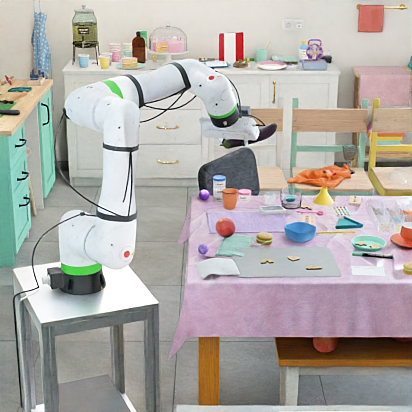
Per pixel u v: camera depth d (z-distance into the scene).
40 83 5.650
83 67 5.940
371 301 2.877
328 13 6.155
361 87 5.980
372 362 3.012
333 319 2.897
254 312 2.889
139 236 5.295
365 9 6.084
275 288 2.865
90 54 6.245
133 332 4.157
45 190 5.704
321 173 4.799
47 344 2.770
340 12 6.153
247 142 3.203
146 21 6.171
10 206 4.762
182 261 4.945
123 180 2.702
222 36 6.046
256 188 4.074
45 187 5.704
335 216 3.429
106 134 2.677
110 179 2.702
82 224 2.838
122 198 2.712
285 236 3.232
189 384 3.725
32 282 3.010
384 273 2.924
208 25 6.180
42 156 5.627
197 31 6.194
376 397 3.635
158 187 6.156
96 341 4.074
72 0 6.123
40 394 3.648
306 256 3.051
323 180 4.739
